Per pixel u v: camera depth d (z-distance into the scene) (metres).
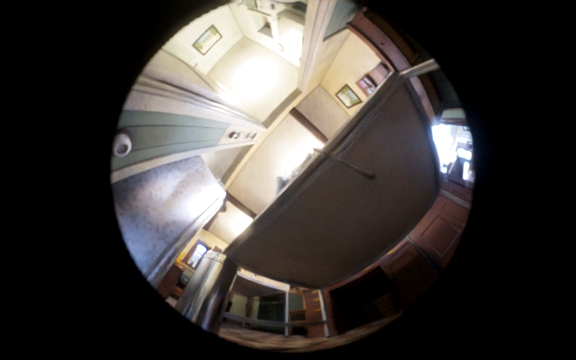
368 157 0.491
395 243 0.723
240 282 1.291
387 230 0.675
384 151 0.482
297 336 0.533
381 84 0.373
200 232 2.739
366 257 0.785
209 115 0.414
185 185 0.509
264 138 2.138
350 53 0.766
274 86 1.884
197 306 0.162
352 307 0.778
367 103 0.398
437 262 0.340
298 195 0.507
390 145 0.472
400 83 0.326
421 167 0.514
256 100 1.964
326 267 0.786
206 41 0.900
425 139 0.452
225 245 3.110
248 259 0.727
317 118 2.104
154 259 0.161
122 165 0.108
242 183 2.495
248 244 0.604
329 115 2.083
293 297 1.362
